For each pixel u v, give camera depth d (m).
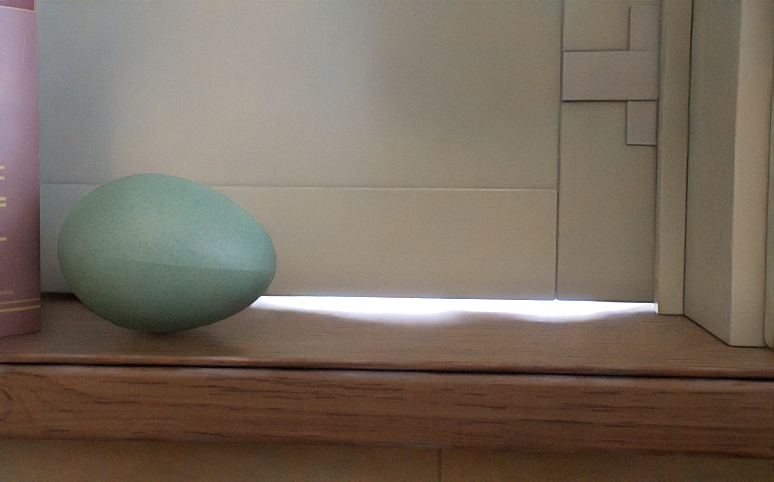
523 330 0.455
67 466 0.442
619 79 0.514
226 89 0.532
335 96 0.528
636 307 0.532
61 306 0.519
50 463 0.443
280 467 0.437
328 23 0.527
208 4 0.530
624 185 0.519
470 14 0.522
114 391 0.392
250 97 0.531
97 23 0.534
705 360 0.390
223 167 0.534
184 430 0.391
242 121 0.532
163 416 0.391
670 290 0.505
